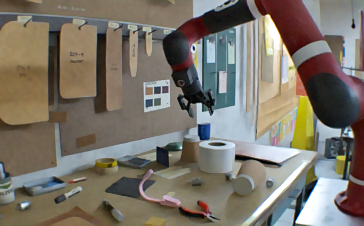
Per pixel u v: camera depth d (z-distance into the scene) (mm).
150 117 1622
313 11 4730
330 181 1014
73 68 1137
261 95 2869
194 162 1407
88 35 1177
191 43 1080
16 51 923
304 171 1287
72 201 944
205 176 1226
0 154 952
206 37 1977
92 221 815
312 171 3186
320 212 781
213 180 1180
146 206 941
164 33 1580
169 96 1729
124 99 1457
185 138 1417
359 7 4739
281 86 3290
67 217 823
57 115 1154
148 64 1568
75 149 1243
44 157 1117
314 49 671
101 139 1360
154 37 1521
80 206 911
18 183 1025
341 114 645
